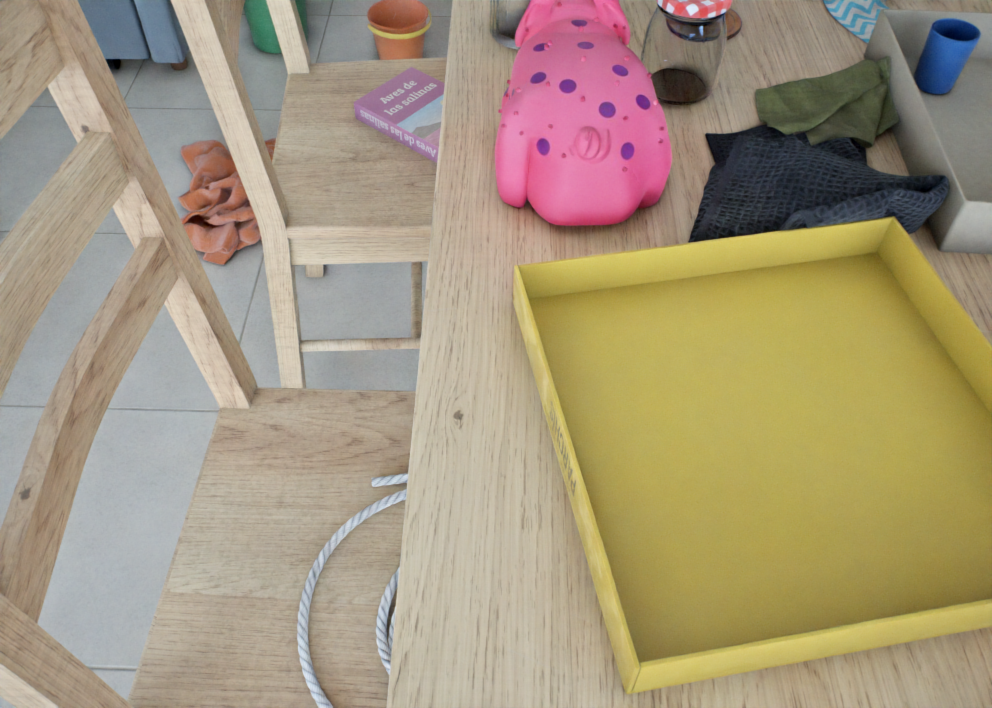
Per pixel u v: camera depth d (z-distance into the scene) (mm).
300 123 1300
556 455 561
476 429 575
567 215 680
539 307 643
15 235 606
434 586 503
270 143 1949
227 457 914
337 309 1674
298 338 1322
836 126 768
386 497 870
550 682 467
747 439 565
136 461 1452
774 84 835
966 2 933
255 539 851
